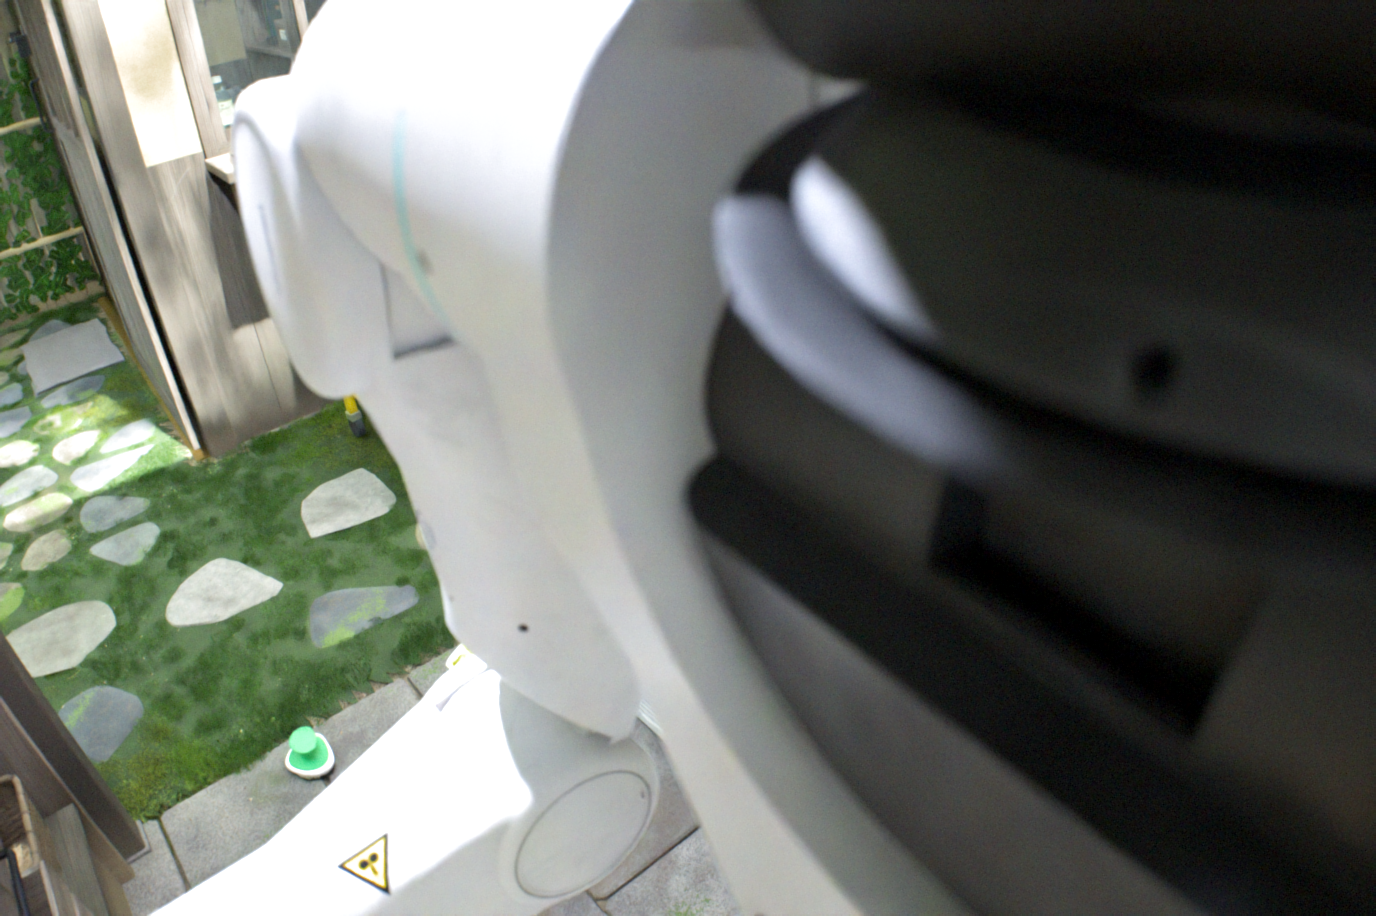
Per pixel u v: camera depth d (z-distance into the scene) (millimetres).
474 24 122
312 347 236
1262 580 80
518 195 110
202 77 2231
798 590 115
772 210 89
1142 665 103
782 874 151
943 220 67
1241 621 84
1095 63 66
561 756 356
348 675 1921
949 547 110
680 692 146
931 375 67
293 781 1684
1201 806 83
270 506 2454
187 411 2934
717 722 140
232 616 2084
